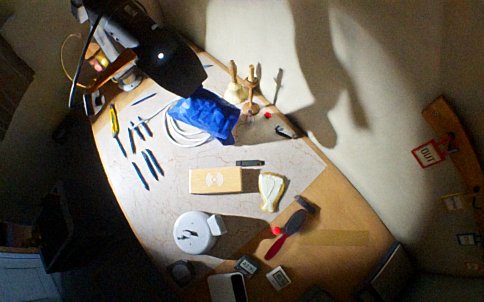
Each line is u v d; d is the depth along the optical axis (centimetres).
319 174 49.2
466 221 13.9
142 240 43.3
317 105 40.0
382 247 40.9
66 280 95.9
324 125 42.9
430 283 24.8
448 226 19.4
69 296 88.4
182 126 54.8
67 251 65.0
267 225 45.0
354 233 43.1
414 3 8.2
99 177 126.2
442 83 11.9
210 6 40.6
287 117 55.7
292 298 37.9
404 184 29.1
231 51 52.9
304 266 41.0
